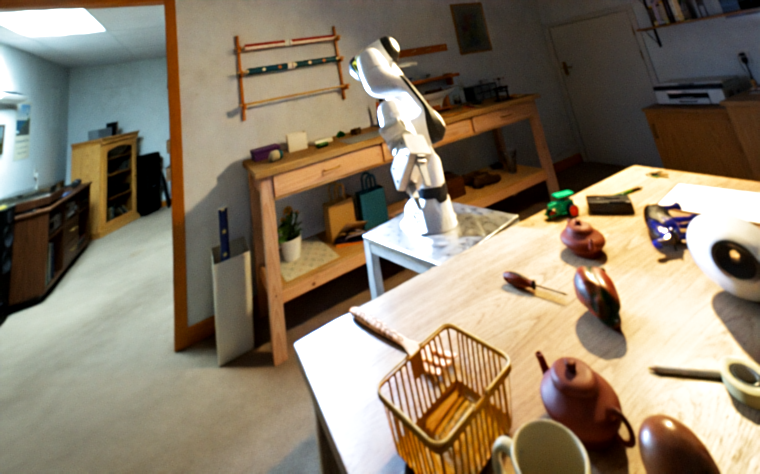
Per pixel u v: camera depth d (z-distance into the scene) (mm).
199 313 2208
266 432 1503
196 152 2407
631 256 890
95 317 2712
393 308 852
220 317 1962
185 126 2418
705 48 3006
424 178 845
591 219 1097
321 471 738
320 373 709
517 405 575
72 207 3978
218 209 2142
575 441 420
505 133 3625
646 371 595
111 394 1906
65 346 2431
